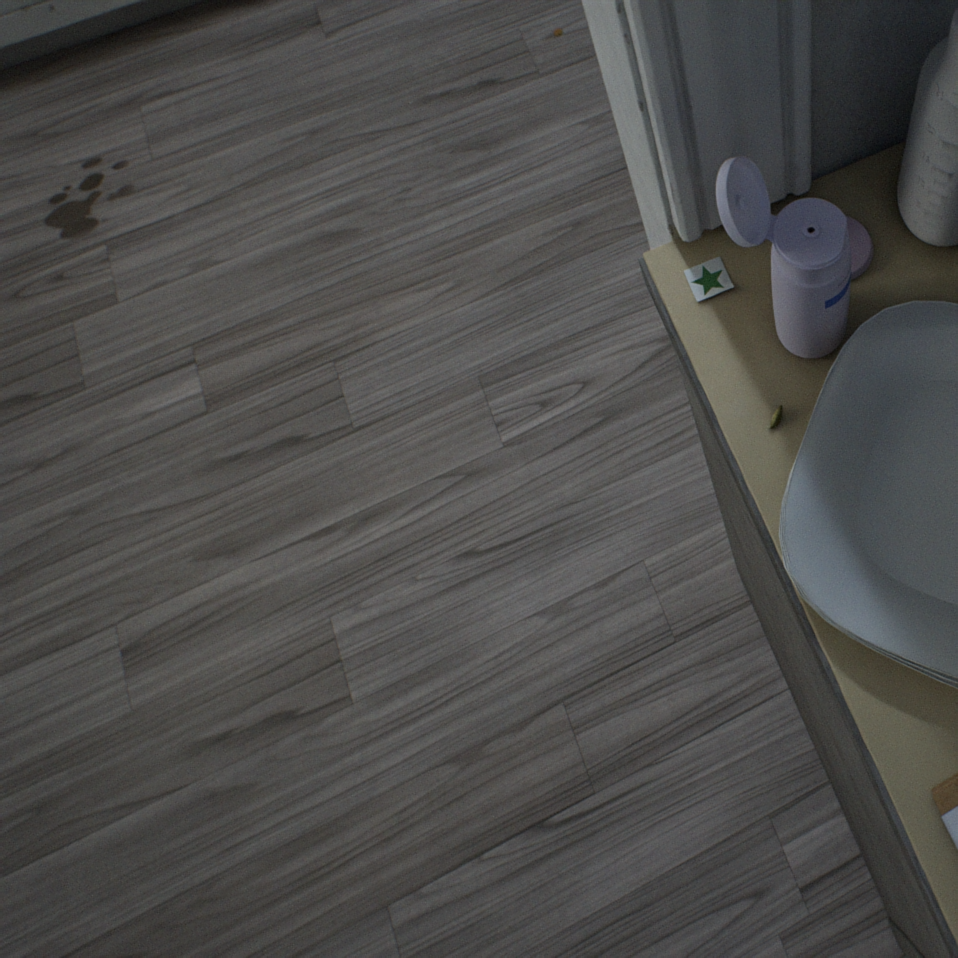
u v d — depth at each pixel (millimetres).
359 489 1572
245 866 1352
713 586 1518
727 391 642
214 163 1822
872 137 712
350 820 1378
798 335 618
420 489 1574
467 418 1624
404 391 1642
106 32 1938
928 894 528
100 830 1368
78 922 1322
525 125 1867
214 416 1619
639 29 495
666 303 668
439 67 1921
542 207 1793
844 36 605
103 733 1419
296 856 1358
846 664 573
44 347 1665
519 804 1389
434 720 1433
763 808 1392
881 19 608
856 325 663
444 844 1367
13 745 1410
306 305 1705
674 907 1340
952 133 582
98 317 1690
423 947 1316
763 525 607
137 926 1321
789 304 587
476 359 1668
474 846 1367
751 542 881
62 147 1831
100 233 1757
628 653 1475
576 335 1689
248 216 1776
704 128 585
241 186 1802
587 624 1492
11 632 1474
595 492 1576
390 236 1764
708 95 563
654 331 1695
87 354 1661
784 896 1347
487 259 1748
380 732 1425
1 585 1503
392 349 1673
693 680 1461
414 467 1589
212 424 1613
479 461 1594
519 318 1701
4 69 1903
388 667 1462
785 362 651
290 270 1732
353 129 1858
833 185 708
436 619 1491
